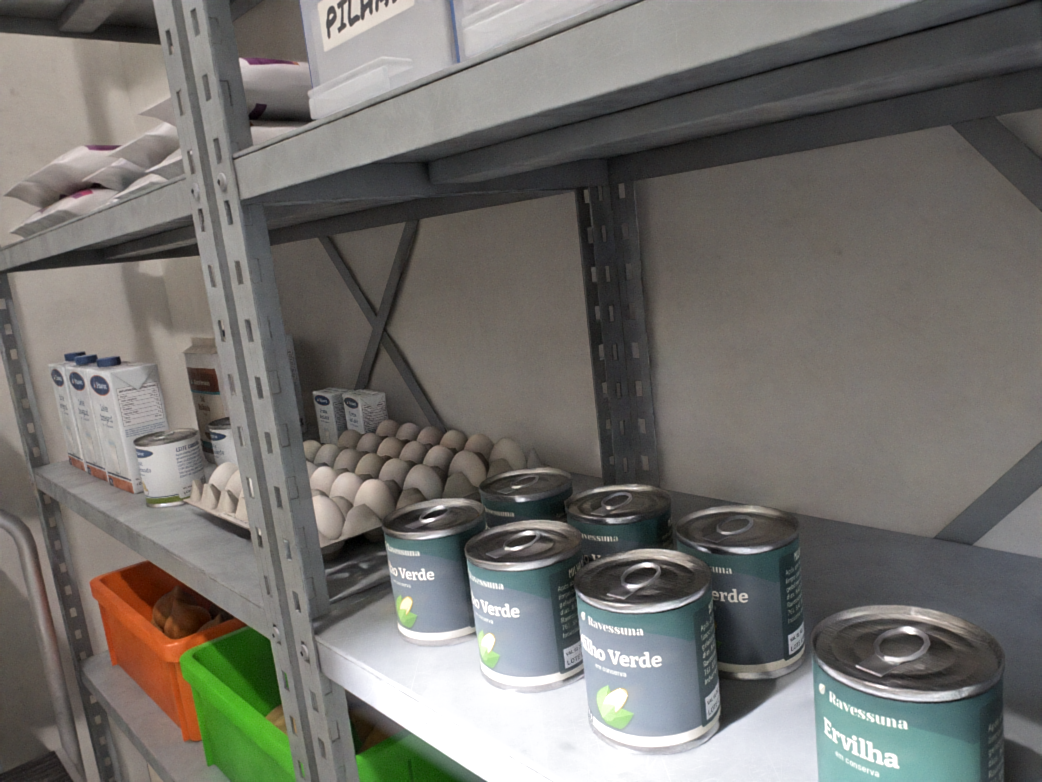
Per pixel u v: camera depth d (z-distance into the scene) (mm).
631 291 817
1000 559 588
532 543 494
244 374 590
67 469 1267
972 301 597
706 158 717
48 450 1717
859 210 644
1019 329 578
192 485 912
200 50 524
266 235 576
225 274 576
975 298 595
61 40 1686
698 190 751
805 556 631
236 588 698
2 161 1631
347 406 1127
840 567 605
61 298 1716
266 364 551
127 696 1232
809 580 589
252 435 597
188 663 987
